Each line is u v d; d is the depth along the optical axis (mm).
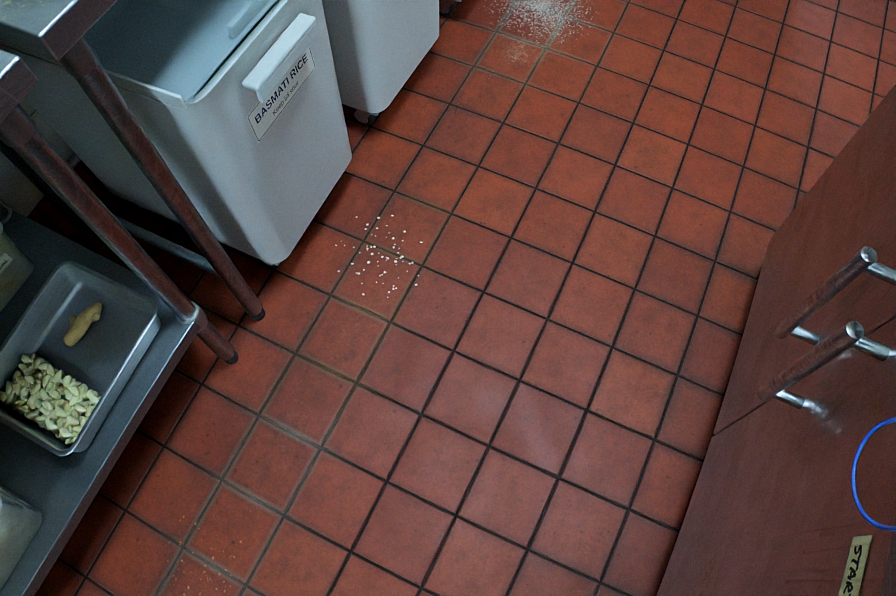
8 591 975
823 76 1751
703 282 1474
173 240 1554
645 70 1755
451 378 1392
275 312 1466
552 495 1285
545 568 1224
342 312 1462
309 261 1519
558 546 1241
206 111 926
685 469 1296
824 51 1793
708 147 1638
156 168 918
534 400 1368
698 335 1420
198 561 1239
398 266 1508
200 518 1277
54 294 1165
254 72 964
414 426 1352
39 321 1149
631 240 1524
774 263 1253
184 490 1299
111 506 1285
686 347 1410
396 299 1473
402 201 1582
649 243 1520
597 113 1689
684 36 1815
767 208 1558
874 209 821
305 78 1142
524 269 1497
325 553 1245
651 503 1270
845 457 635
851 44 1806
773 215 1549
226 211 1213
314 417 1362
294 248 1534
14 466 1064
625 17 1849
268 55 979
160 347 1155
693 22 1840
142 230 1320
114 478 1310
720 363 1391
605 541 1242
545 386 1380
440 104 1711
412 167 1624
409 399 1375
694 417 1342
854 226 875
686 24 1837
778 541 708
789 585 632
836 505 611
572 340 1422
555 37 1813
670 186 1590
